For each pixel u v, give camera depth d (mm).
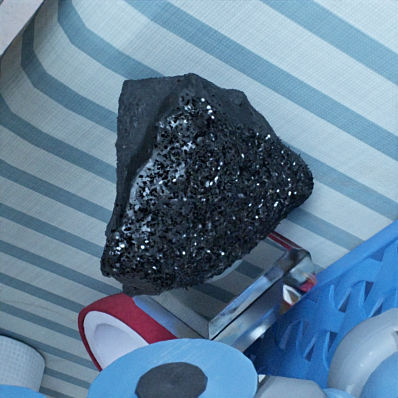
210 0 207
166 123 203
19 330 371
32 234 306
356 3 202
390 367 136
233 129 216
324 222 277
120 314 306
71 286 334
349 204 267
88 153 263
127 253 208
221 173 215
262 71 224
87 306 320
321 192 264
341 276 288
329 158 250
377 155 246
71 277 328
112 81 235
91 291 335
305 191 243
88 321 327
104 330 337
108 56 227
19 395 112
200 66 226
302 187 241
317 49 216
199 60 224
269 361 309
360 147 244
